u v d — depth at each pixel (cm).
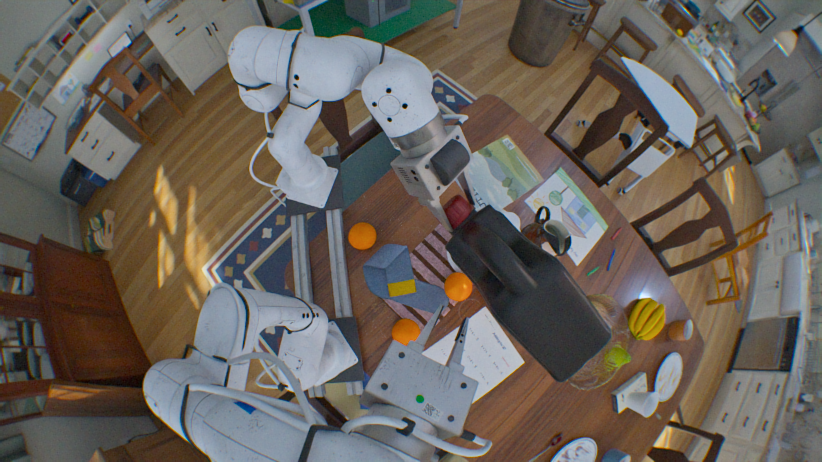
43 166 99.8
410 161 36.6
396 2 172.8
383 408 22.2
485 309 79.3
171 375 19.4
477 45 207.3
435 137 35.1
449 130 37.9
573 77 203.0
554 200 88.3
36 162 89.1
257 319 31.8
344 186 120.0
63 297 78.9
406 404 22.4
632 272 82.3
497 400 72.2
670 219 170.4
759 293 126.0
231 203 167.2
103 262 144.7
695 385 130.9
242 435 14.0
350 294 79.9
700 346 72.9
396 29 180.2
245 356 25.1
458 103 188.2
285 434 14.9
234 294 30.1
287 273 81.1
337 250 79.2
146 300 147.7
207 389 17.3
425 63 199.1
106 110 130.4
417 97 31.3
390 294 79.1
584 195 89.1
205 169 173.8
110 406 80.7
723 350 136.4
